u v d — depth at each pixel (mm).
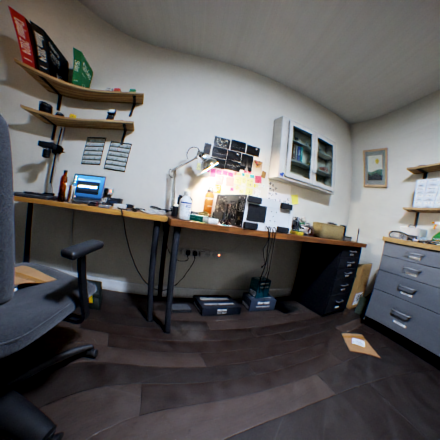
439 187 1376
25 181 1357
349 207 2587
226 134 1938
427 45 1325
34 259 1434
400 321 1218
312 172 2065
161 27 1381
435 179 1399
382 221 2003
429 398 920
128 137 1655
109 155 1617
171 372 874
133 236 1762
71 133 1450
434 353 1096
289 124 1942
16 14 1147
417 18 1203
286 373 944
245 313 1802
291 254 2304
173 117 1763
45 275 667
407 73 1479
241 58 1710
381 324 1410
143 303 1646
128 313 1408
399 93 1650
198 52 1669
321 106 2310
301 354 1148
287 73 1817
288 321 1691
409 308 1183
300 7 1133
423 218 1544
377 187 2097
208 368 972
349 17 1166
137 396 666
